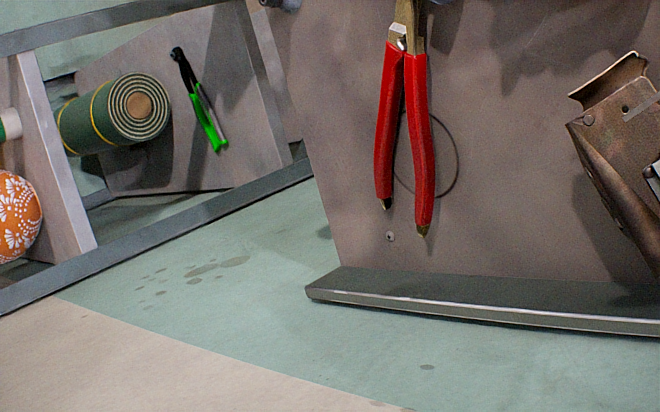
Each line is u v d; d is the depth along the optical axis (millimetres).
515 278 483
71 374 600
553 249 453
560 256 450
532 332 434
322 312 588
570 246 441
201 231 1093
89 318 773
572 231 436
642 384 331
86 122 1479
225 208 1150
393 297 522
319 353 505
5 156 1155
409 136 489
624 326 371
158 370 557
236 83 1256
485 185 479
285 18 576
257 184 1196
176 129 1489
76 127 1537
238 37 1202
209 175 1448
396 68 482
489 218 487
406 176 536
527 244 469
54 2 1888
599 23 371
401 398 404
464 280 510
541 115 425
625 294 399
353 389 433
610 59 374
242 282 746
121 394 525
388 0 486
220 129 1334
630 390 330
